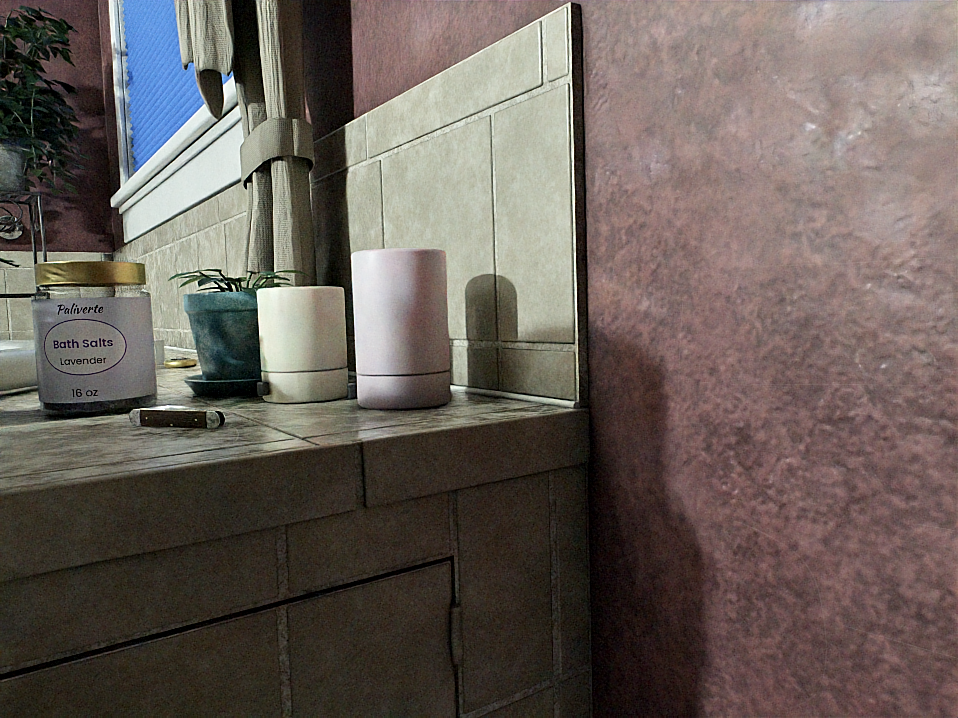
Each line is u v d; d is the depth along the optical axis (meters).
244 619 0.407
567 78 0.530
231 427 0.501
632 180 0.498
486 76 0.608
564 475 0.540
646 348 0.497
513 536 0.514
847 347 0.381
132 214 2.018
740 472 0.441
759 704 0.441
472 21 0.640
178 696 0.387
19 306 2.275
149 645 0.378
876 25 0.357
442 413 0.536
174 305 1.670
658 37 0.470
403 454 0.455
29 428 0.525
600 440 0.541
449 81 0.655
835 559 0.394
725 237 0.439
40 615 0.349
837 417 0.388
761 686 0.439
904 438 0.360
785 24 0.397
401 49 0.748
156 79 1.771
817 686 0.408
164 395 0.716
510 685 0.519
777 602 0.426
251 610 0.414
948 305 0.339
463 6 0.650
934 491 0.350
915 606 0.361
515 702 0.523
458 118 0.648
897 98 0.352
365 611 0.449
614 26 0.501
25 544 0.340
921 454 0.354
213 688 0.398
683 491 0.479
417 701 0.474
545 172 0.554
